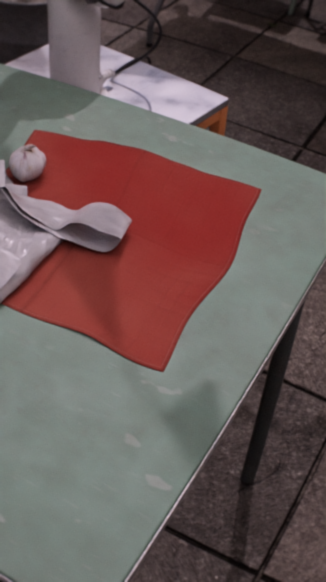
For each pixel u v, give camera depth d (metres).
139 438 0.696
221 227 0.920
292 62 2.839
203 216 0.934
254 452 1.409
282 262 0.883
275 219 0.940
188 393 0.737
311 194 0.984
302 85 2.705
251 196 0.969
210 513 1.446
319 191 0.990
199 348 0.780
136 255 0.875
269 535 1.416
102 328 0.789
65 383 0.736
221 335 0.794
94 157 1.010
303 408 1.644
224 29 3.018
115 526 0.628
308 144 2.410
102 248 0.871
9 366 0.746
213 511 1.449
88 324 0.791
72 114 1.090
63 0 1.183
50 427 0.697
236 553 1.384
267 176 1.006
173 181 0.981
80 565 0.599
